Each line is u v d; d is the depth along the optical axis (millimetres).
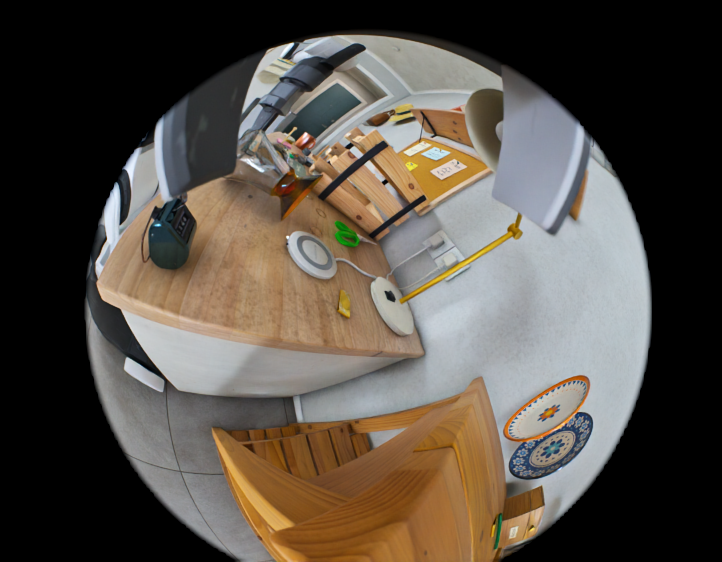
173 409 295
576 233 209
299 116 1866
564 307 243
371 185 429
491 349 359
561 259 255
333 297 260
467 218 464
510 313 345
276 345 167
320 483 94
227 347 164
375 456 150
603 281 143
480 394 207
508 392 301
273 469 104
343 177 384
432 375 439
